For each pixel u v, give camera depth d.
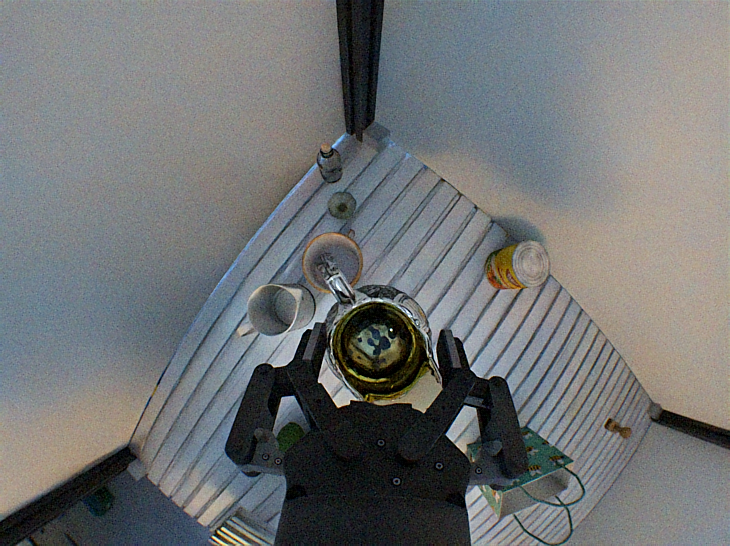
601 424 0.450
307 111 0.333
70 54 0.054
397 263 0.463
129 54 0.092
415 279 0.462
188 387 0.432
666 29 0.051
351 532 0.053
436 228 0.478
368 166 0.489
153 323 0.324
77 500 0.186
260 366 0.138
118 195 0.164
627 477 0.398
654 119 0.118
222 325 0.445
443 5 0.172
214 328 0.456
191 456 0.418
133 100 0.122
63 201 0.112
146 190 0.192
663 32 0.055
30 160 0.069
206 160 0.242
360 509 0.059
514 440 0.098
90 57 0.068
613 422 0.429
